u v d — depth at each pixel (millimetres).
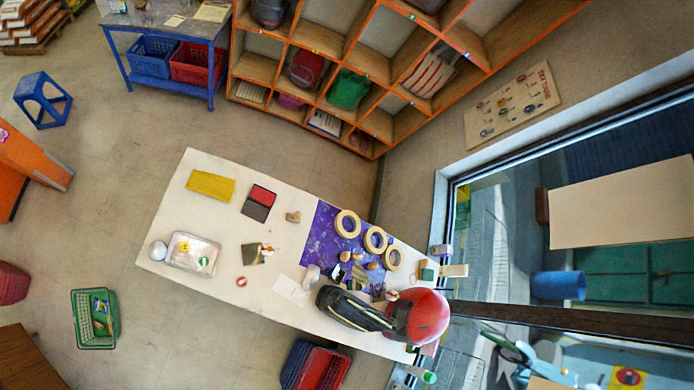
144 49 1734
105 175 1852
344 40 1099
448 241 1011
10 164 1360
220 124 1899
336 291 753
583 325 285
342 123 1842
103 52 2005
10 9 1404
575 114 326
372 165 1878
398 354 869
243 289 898
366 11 771
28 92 1416
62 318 1738
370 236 892
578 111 313
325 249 912
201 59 1731
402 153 1517
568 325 326
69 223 1813
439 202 1057
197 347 1727
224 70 1789
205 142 1881
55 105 1935
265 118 1909
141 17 1142
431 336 656
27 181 1828
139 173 1853
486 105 708
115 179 1849
